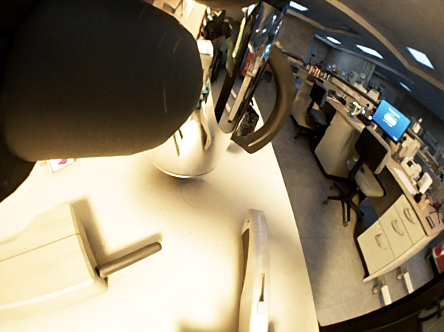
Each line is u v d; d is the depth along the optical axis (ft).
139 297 0.446
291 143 8.153
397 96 19.858
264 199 0.962
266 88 14.267
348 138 5.729
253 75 0.515
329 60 27.279
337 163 6.395
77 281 0.298
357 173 4.750
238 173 1.058
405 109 19.441
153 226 0.672
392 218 3.422
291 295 0.590
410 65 8.756
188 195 0.844
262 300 0.457
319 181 6.585
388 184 4.969
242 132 1.296
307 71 9.873
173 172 0.708
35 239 0.298
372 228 4.004
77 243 0.378
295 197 5.550
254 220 0.673
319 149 7.365
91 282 0.322
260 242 0.598
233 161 1.125
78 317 0.283
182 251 0.635
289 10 14.860
